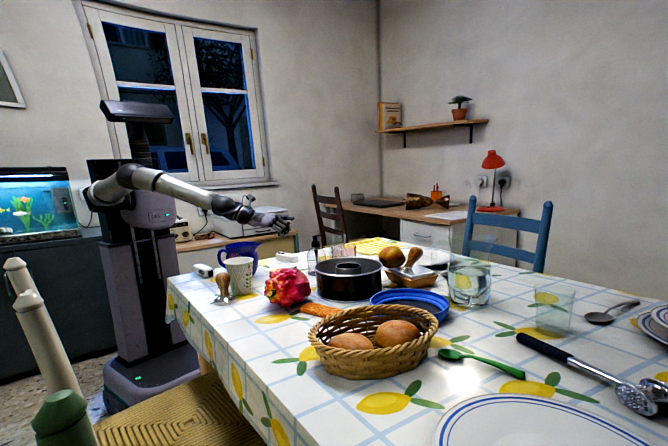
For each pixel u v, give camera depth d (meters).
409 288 1.030
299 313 0.977
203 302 1.087
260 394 0.712
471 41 2.636
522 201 2.518
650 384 0.619
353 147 3.373
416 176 3.229
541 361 0.725
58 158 2.325
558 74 2.238
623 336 0.815
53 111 2.286
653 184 1.985
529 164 2.442
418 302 1.008
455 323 0.887
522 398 0.581
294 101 3.020
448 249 2.267
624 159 2.054
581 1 2.134
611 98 2.064
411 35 3.041
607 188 2.130
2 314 2.010
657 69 1.936
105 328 2.239
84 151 2.380
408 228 2.509
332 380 0.686
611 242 2.158
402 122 3.261
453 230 2.228
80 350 2.197
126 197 1.449
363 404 0.619
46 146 2.292
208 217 2.814
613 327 0.853
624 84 2.021
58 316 2.118
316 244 1.264
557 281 1.138
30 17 2.214
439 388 0.652
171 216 1.554
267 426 0.702
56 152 2.317
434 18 2.848
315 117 3.135
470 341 0.804
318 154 3.202
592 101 2.127
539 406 0.568
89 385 2.000
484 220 1.682
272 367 0.737
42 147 2.284
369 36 3.281
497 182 2.625
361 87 3.319
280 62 2.916
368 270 1.177
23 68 2.214
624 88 2.022
